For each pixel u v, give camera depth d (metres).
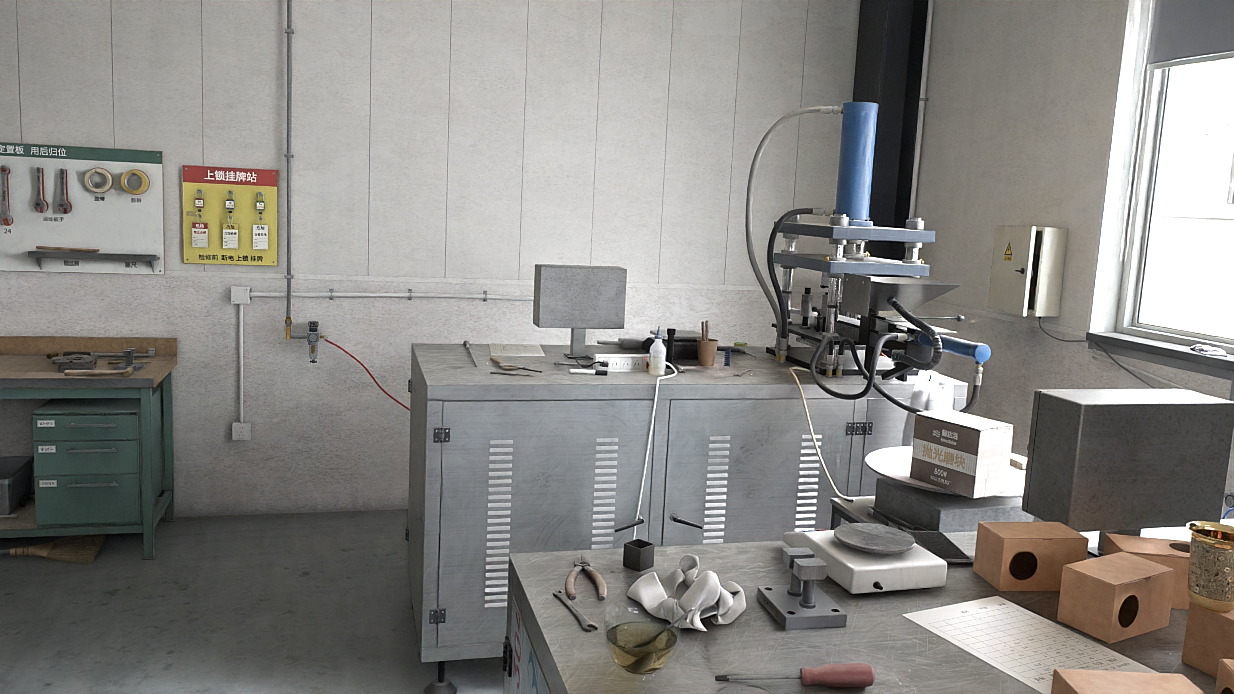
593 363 3.520
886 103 5.568
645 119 5.376
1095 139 4.175
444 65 5.058
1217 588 1.366
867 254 4.217
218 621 3.881
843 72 5.638
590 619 1.474
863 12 5.562
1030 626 1.526
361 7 4.913
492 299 5.303
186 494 5.041
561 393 3.299
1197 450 1.802
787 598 1.539
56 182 4.658
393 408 5.252
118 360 4.709
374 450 5.258
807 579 1.493
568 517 3.371
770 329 5.758
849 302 3.639
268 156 4.903
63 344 4.764
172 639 3.711
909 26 5.535
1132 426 1.755
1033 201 4.550
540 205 5.296
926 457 2.901
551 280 3.742
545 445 3.312
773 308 3.994
